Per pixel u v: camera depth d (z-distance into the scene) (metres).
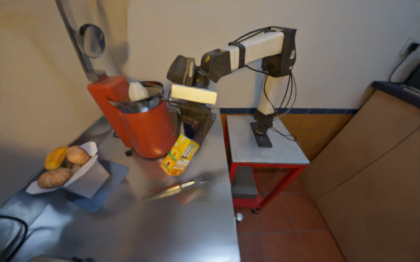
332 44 0.550
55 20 0.368
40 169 0.339
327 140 0.997
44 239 0.282
